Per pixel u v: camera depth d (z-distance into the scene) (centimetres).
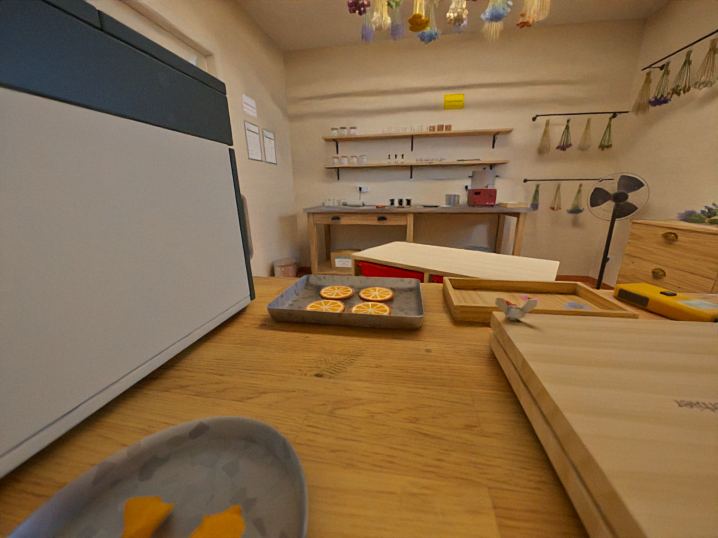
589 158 267.0
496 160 263.8
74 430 20.3
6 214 15.5
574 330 25.4
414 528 14.2
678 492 11.4
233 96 208.0
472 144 280.6
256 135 240.9
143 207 24.0
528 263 100.7
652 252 173.6
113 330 21.8
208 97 31.3
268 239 269.2
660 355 21.2
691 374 18.9
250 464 17.5
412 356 29.5
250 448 18.6
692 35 190.1
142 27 235.8
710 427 14.6
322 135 302.3
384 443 19.2
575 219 285.1
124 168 22.2
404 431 20.2
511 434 19.7
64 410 18.6
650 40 225.5
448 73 265.8
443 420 21.1
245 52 220.6
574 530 13.9
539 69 252.8
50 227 17.6
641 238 182.4
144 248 24.3
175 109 26.9
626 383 18.2
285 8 217.1
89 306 20.0
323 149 306.5
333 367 27.7
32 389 16.9
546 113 262.1
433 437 19.6
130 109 22.5
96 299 20.5
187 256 29.2
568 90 253.8
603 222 279.4
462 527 14.2
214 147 32.6
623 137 254.8
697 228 145.0
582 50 243.2
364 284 50.2
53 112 17.5
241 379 26.1
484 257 110.8
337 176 309.0
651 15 224.4
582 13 224.7
